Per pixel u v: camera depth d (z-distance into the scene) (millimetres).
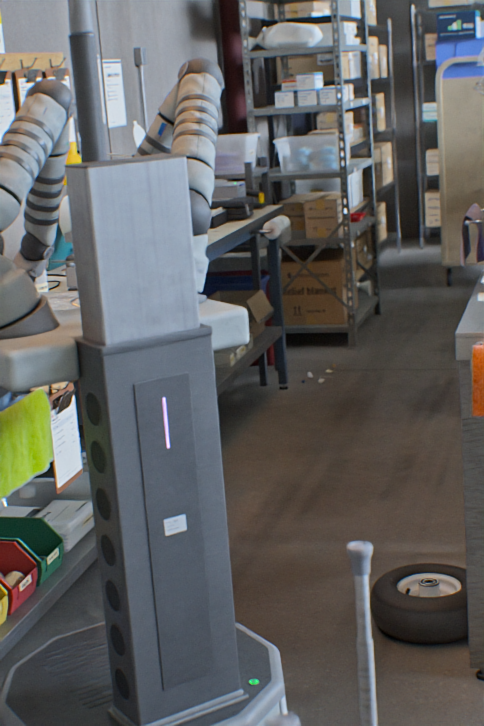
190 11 6619
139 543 2337
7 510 3500
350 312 6701
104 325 2242
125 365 2260
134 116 5769
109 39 5470
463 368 2862
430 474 4591
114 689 2482
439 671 3109
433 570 3438
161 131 2853
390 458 4812
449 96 7992
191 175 2591
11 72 4485
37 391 2728
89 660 2742
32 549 3164
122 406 2270
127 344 2253
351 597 3581
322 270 6757
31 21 4690
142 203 2243
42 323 2387
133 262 2252
